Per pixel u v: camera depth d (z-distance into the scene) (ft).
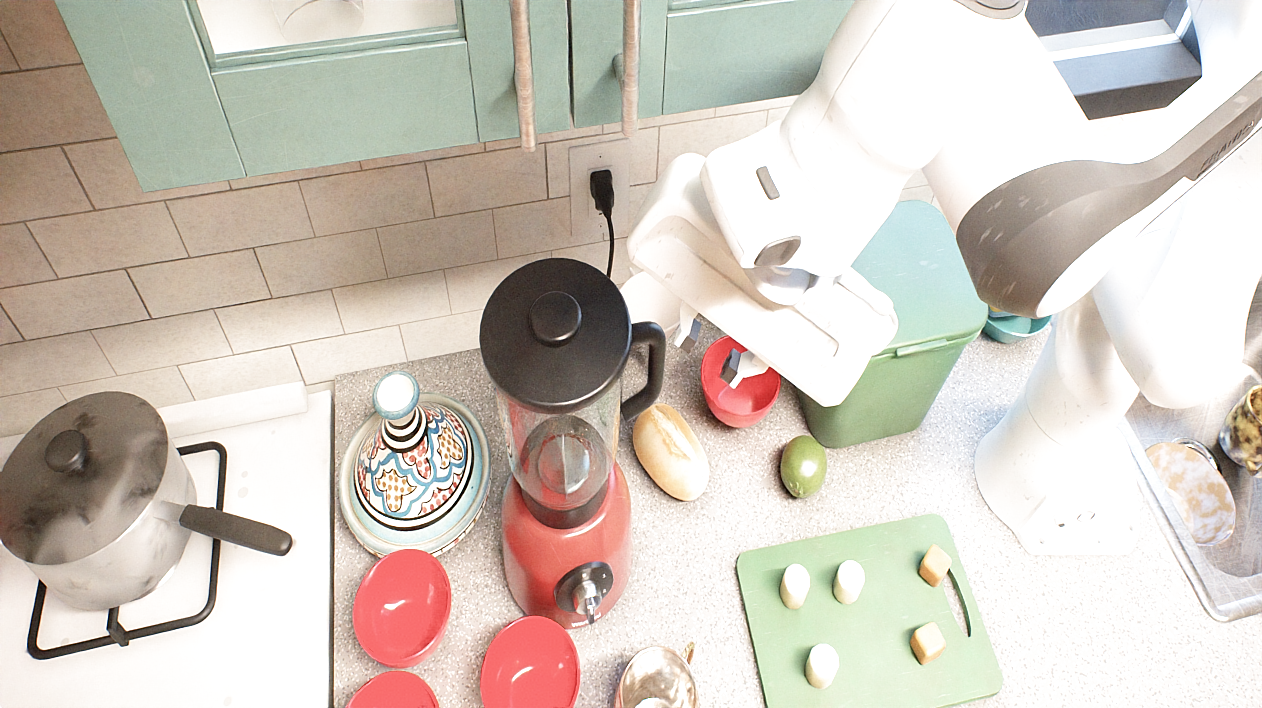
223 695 3.204
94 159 2.962
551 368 2.488
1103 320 2.958
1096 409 3.160
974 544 3.627
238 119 1.827
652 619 3.399
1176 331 2.647
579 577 3.082
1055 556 3.613
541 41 1.879
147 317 3.467
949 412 3.975
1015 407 3.549
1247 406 4.415
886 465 3.812
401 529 3.378
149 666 3.248
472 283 3.780
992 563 3.584
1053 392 3.256
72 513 2.989
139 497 3.067
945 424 3.939
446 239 3.578
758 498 3.700
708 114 3.480
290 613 3.377
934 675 3.289
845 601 3.398
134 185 3.064
